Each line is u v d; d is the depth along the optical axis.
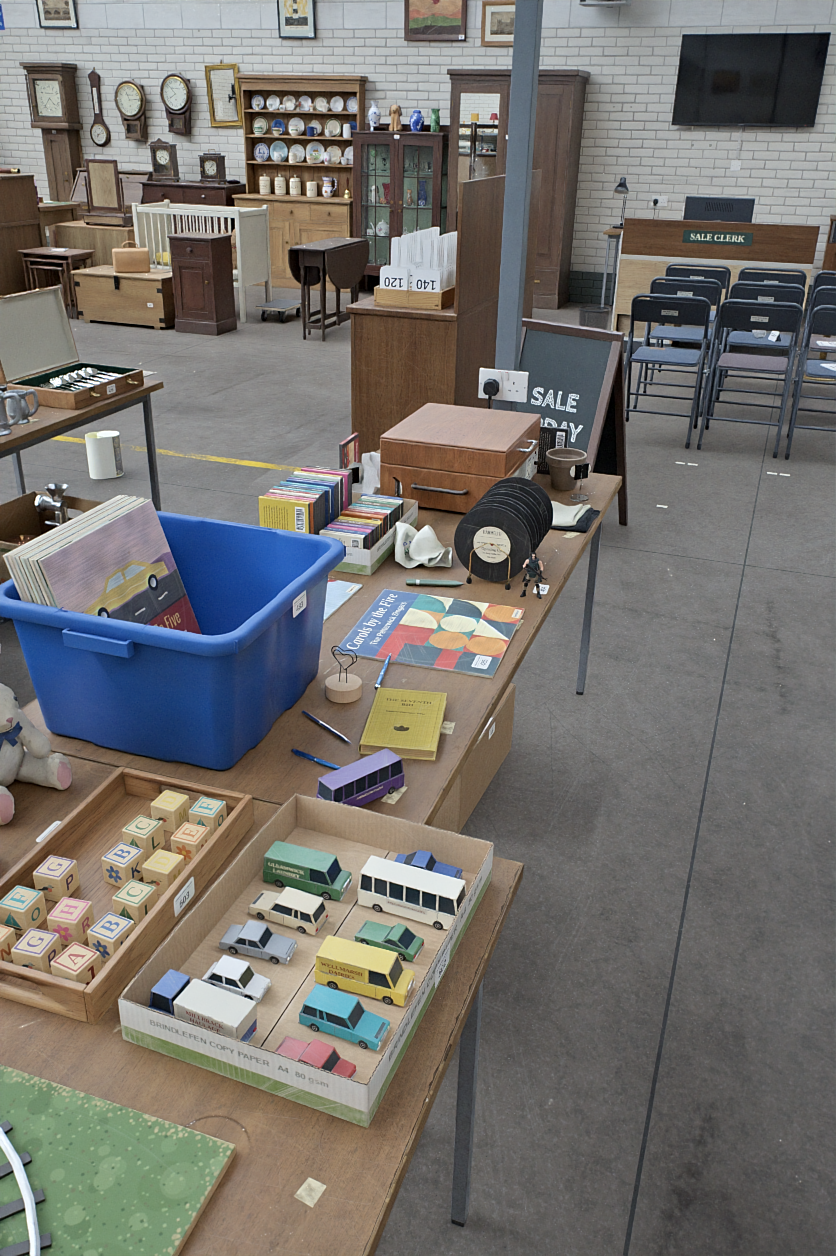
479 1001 1.513
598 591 4.078
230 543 1.912
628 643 3.675
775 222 9.704
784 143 9.423
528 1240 1.714
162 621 1.863
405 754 1.686
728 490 5.237
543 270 10.049
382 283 4.630
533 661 3.538
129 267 8.801
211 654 1.483
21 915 1.284
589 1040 2.084
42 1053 1.146
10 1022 1.184
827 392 7.198
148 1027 1.135
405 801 1.578
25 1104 1.074
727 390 6.470
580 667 3.292
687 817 2.759
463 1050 1.557
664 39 9.405
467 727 1.774
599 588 4.105
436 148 9.931
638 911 2.426
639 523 4.781
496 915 1.356
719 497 5.136
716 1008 2.167
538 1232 1.727
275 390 6.962
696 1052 2.064
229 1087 1.110
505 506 2.298
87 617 1.537
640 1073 2.015
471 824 2.712
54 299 3.919
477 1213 1.754
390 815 1.546
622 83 9.658
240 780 1.620
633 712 3.244
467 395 4.813
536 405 4.467
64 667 1.631
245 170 10.993
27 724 1.574
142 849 1.427
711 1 9.172
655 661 3.556
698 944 2.334
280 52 10.568
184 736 1.618
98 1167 1.011
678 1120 1.924
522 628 2.125
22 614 1.572
